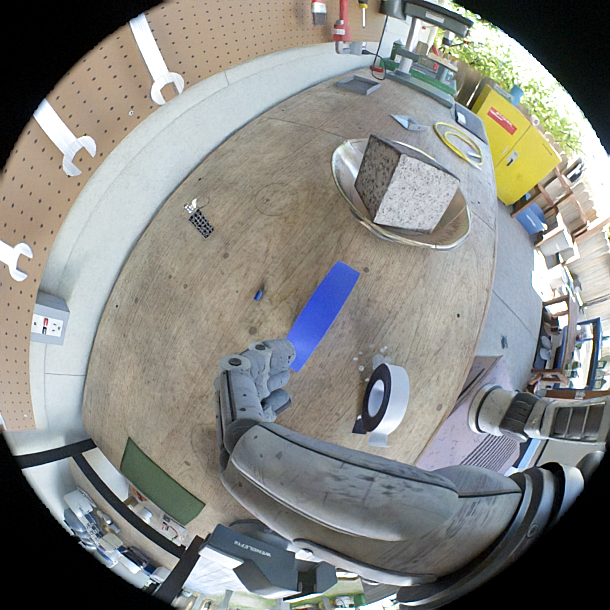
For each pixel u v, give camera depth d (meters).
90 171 0.121
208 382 0.268
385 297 0.292
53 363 0.168
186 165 0.343
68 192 0.102
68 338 0.215
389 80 0.475
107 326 0.280
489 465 0.441
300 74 0.375
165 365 0.271
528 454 0.599
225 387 0.057
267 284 0.295
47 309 0.127
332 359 0.276
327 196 0.324
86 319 0.262
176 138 0.271
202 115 0.278
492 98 0.501
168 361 0.272
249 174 0.335
